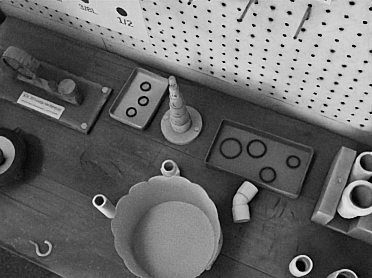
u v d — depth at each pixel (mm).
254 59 736
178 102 787
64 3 837
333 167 790
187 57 826
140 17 767
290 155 864
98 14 820
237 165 868
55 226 851
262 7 611
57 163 897
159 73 955
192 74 924
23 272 1747
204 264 805
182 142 883
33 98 939
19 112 943
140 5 735
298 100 795
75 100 902
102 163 890
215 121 907
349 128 850
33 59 825
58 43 999
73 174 886
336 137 878
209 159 875
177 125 863
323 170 856
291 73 727
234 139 881
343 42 605
